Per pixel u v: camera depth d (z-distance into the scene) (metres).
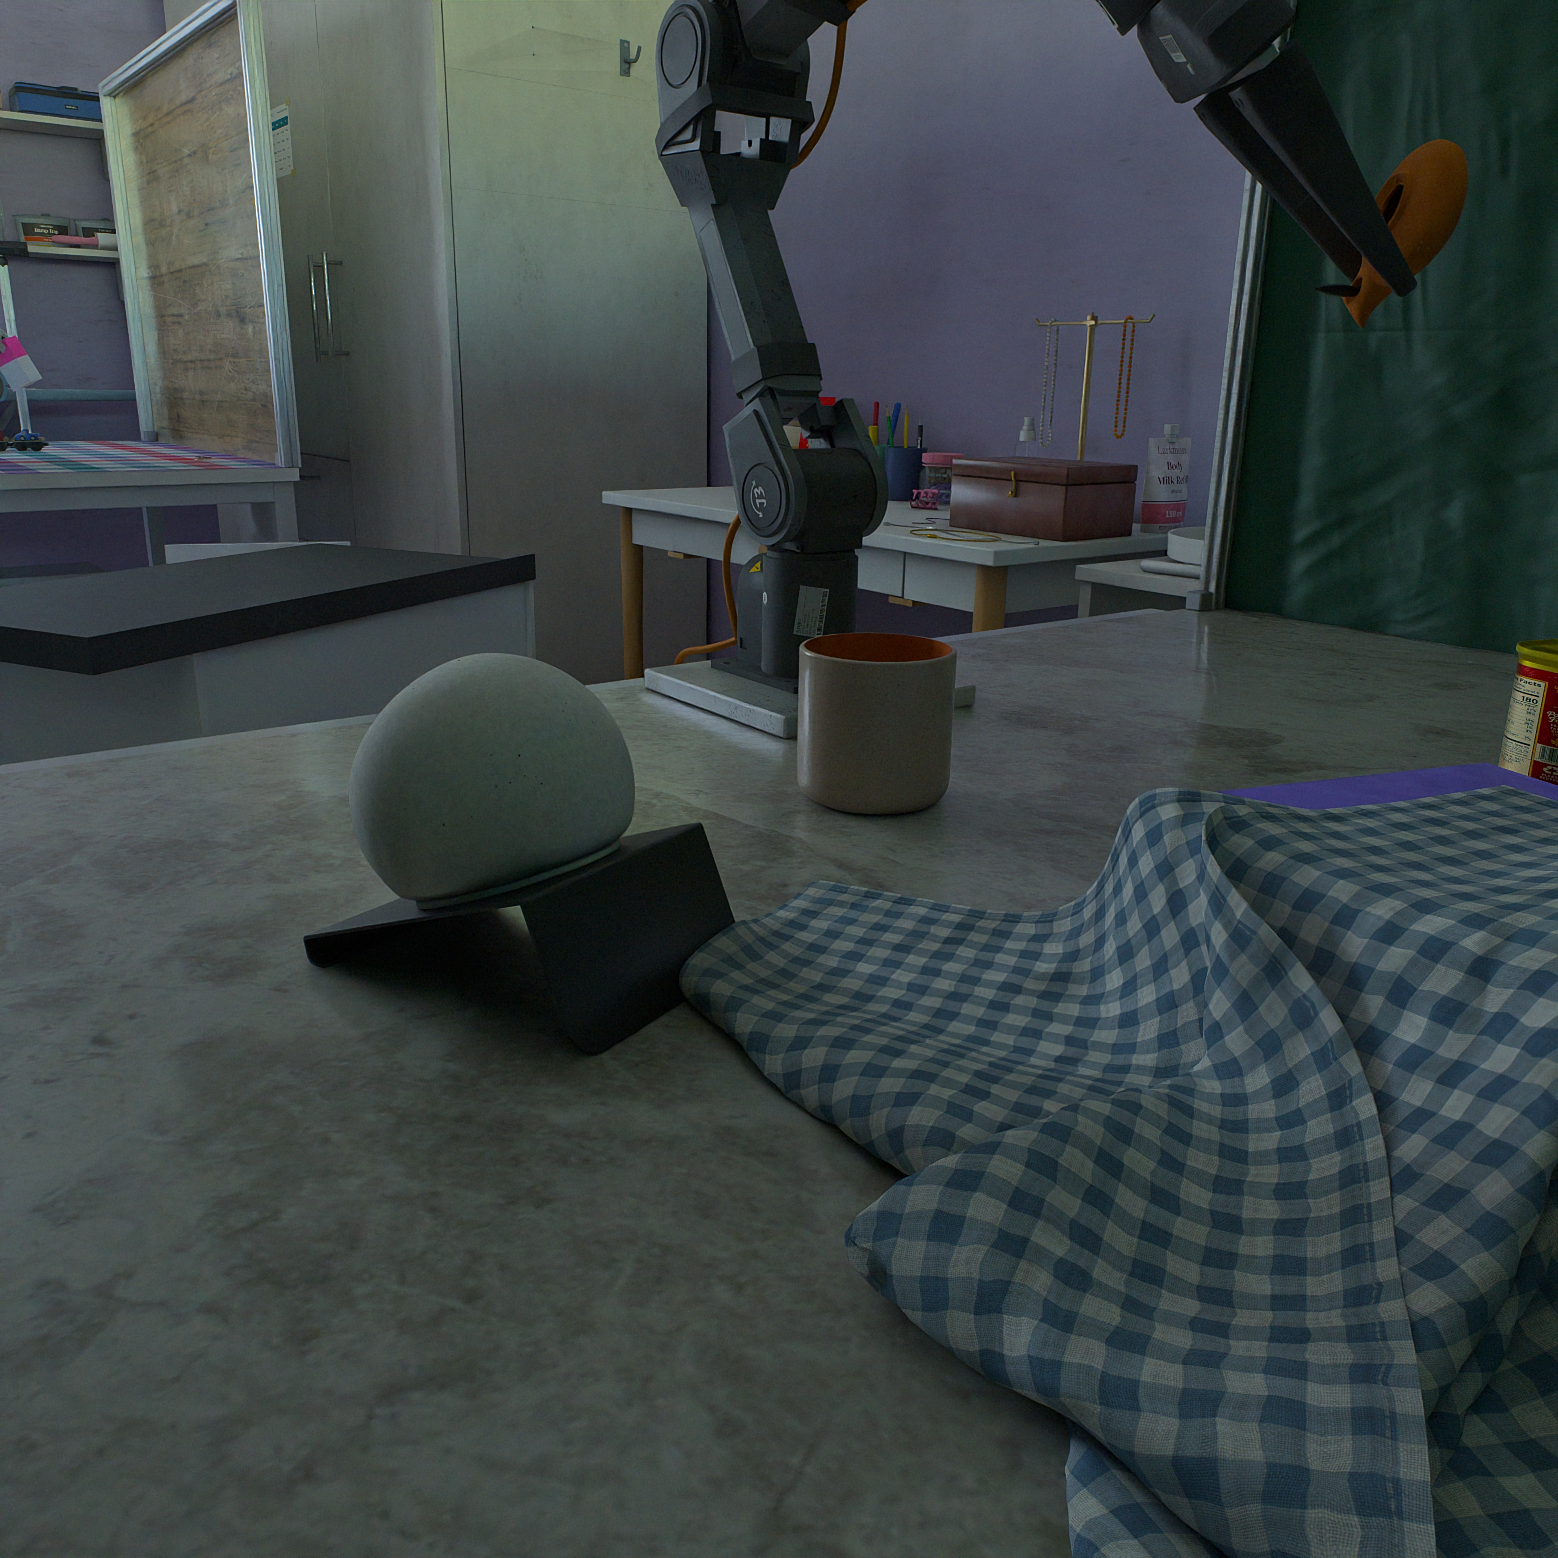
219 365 2.996
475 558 2.091
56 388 4.033
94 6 3.855
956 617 2.381
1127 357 1.995
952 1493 0.253
